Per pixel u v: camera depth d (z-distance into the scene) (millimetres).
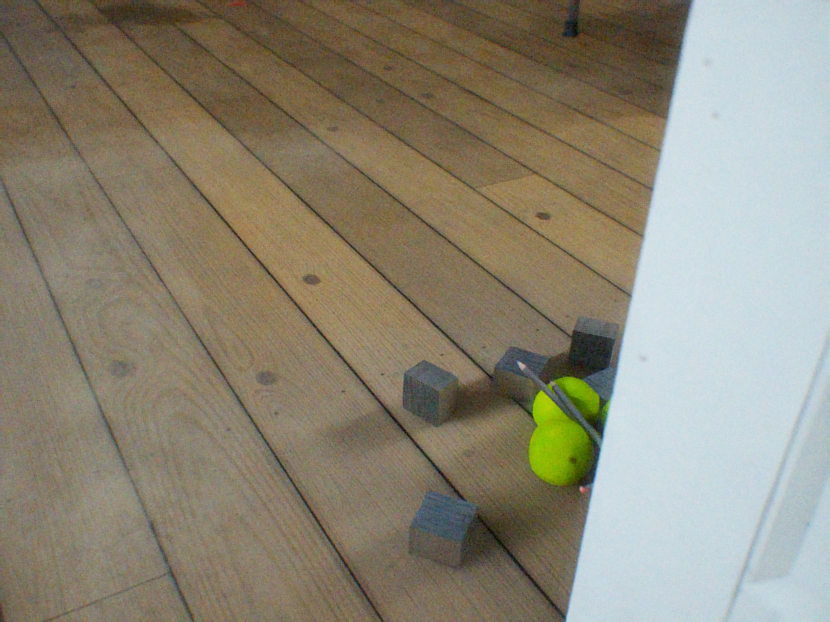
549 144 1648
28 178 1449
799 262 362
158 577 759
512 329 1107
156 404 959
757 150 364
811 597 423
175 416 943
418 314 1130
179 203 1386
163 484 855
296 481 864
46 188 1419
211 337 1072
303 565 775
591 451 840
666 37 2326
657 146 1656
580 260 1266
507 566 780
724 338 409
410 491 857
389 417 952
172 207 1373
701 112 384
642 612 527
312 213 1370
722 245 394
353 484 863
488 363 1043
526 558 789
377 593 751
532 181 1500
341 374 1015
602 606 563
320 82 1920
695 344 426
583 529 821
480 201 1426
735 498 432
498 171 1532
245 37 2206
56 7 2404
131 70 1953
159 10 2407
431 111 1783
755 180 369
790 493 405
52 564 767
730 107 370
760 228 374
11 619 718
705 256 405
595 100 1872
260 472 873
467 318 1125
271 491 851
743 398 409
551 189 1474
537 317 1132
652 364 457
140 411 948
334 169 1518
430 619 730
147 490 847
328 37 2229
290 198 1414
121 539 794
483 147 1625
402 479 871
